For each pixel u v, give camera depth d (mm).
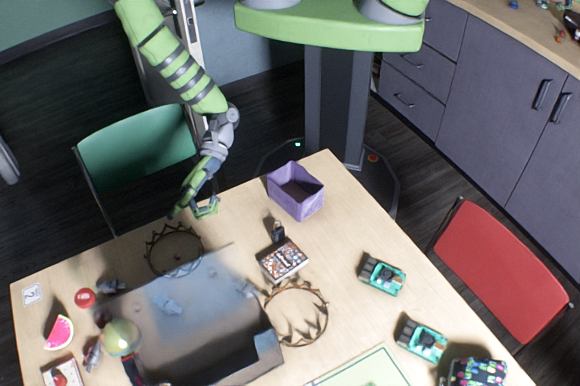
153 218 1904
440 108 1910
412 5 931
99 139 1146
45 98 2668
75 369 683
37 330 749
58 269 855
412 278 833
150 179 2079
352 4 1051
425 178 2043
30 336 738
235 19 1096
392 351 727
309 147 1722
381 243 896
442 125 1946
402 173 2070
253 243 904
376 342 741
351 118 1547
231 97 2547
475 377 626
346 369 705
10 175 2041
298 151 1813
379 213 953
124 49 3081
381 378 690
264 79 2605
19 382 1329
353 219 943
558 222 1488
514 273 859
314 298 810
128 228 1865
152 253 888
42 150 2273
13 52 3144
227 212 965
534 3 1519
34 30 3139
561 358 1360
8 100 2697
